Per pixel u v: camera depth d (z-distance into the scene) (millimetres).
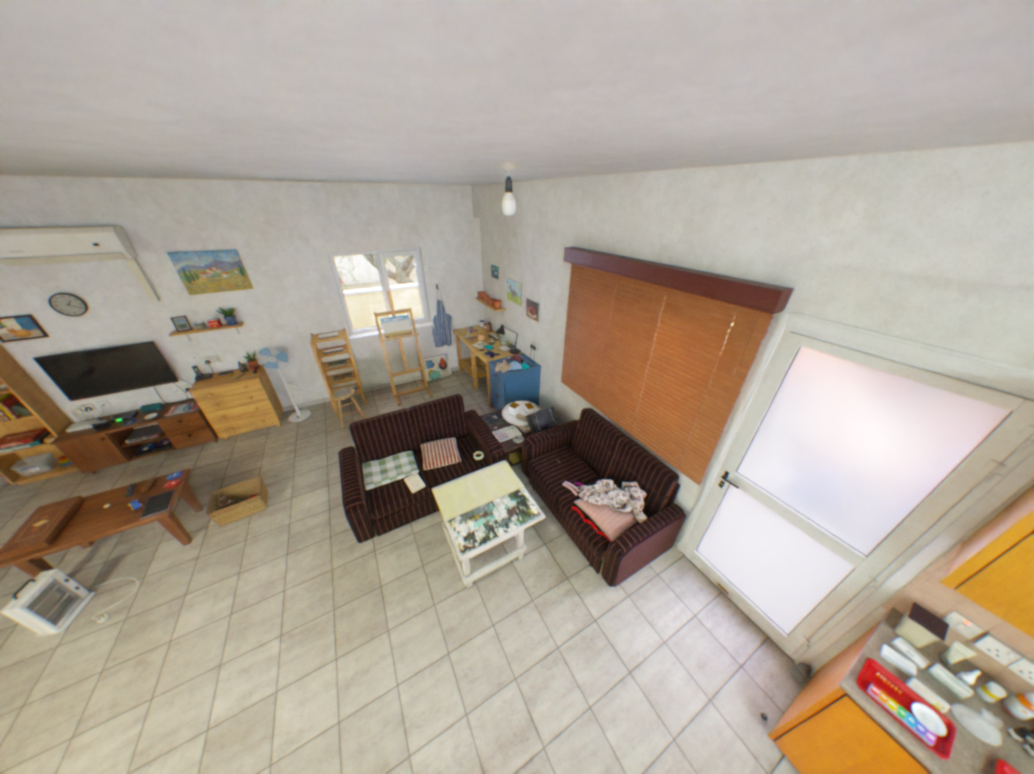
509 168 1625
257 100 587
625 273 2456
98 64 429
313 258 3990
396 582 2587
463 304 5252
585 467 3176
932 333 1299
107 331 3403
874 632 1539
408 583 2580
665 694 2008
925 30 335
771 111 649
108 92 544
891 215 1254
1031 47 372
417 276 4733
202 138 971
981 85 497
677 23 324
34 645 2217
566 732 1864
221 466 3694
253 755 1783
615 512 2601
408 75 464
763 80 479
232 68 441
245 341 4035
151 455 3754
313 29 338
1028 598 1045
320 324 4361
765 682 2059
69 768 1741
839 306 1524
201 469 3652
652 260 2354
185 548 2831
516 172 2230
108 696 1992
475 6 296
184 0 289
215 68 441
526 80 482
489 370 4417
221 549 2824
